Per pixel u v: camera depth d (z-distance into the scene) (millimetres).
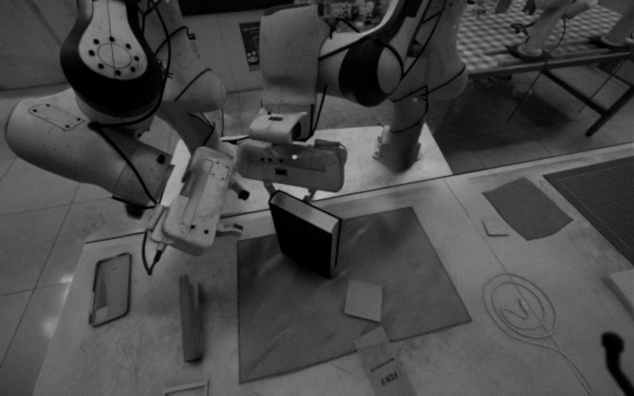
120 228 1725
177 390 486
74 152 338
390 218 715
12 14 2333
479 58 1550
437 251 658
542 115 2399
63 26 2599
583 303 580
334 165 442
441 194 767
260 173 490
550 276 617
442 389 490
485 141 2196
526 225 700
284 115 395
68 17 2692
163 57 664
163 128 2347
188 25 2171
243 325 557
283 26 347
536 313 568
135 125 392
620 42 1564
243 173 499
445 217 719
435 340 539
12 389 1210
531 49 1486
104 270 636
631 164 826
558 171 816
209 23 2191
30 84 2777
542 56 1502
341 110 2480
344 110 2479
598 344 532
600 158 847
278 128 371
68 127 338
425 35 679
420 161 1046
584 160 843
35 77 2738
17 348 1311
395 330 548
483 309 574
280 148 470
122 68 308
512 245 666
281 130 368
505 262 639
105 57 299
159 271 635
